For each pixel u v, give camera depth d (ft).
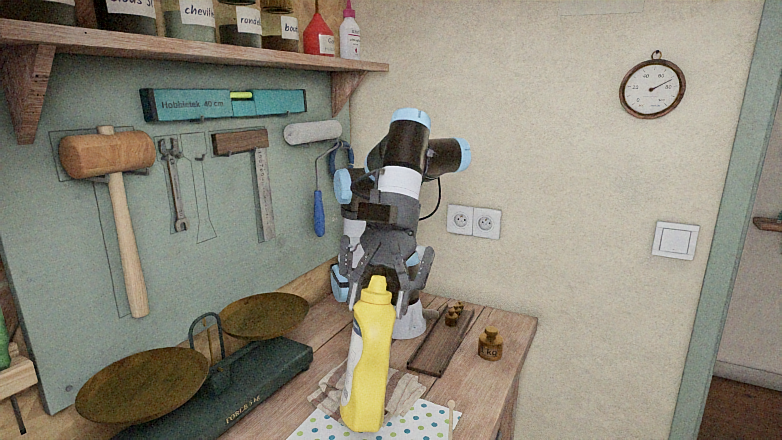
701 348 3.302
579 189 3.461
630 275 3.447
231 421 2.511
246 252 3.138
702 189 3.079
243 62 2.610
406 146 2.042
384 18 3.854
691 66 2.930
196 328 2.831
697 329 3.281
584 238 3.539
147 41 1.873
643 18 2.985
